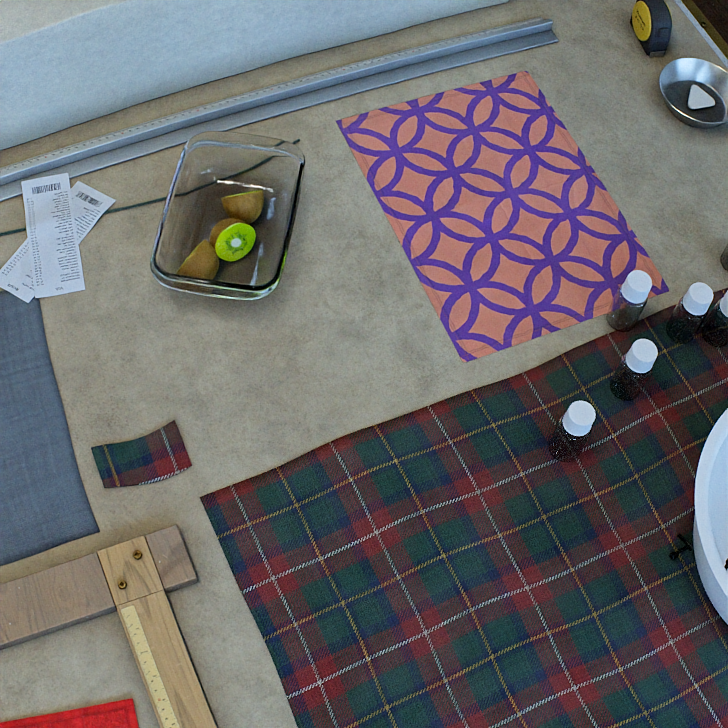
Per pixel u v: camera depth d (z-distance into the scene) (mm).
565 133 1439
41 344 1239
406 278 1313
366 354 1261
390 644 1100
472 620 1117
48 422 1193
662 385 1263
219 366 1242
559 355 1274
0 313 1255
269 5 1367
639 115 1466
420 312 1292
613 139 1441
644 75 1504
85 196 1343
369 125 1422
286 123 1417
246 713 1058
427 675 1087
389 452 1203
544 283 1321
